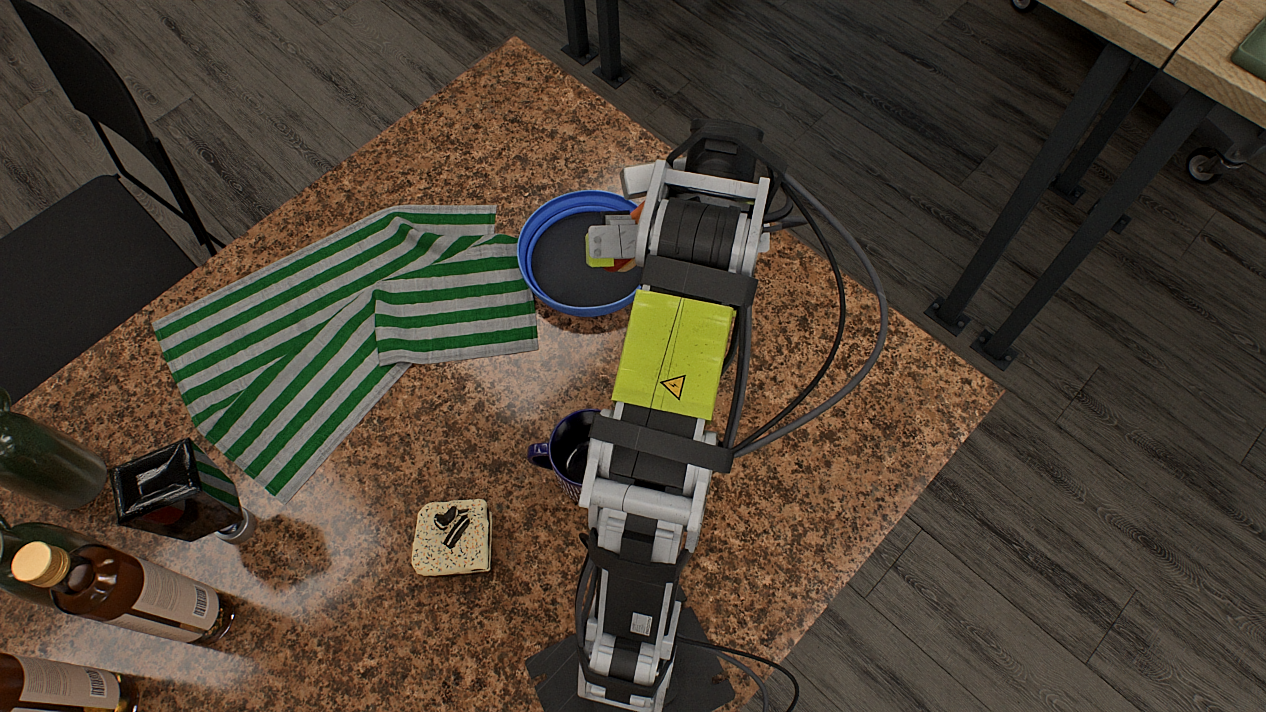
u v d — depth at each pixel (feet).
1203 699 4.856
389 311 3.363
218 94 7.235
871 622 5.111
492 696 2.728
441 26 7.535
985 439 5.626
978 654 5.009
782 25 7.432
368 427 3.170
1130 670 4.942
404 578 2.909
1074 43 7.256
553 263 3.465
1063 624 5.073
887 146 6.782
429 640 2.812
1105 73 3.818
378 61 7.359
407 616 2.850
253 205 6.675
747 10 7.528
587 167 3.706
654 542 1.841
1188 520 5.339
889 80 7.106
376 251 3.528
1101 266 6.219
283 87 7.249
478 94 3.920
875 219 6.460
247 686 2.758
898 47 7.278
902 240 6.366
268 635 2.831
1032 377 5.824
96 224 4.801
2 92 7.328
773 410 3.159
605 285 3.411
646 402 1.743
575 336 3.324
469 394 3.221
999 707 4.872
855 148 6.780
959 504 5.429
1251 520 5.327
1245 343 5.900
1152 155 3.922
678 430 1.732
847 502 2.992
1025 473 5.512
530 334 3.329
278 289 3.455
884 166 6.690
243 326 3.379
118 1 7.819
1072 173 6.317
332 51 7.431
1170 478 5.468
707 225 1.777
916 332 3.294
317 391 3.239
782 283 3.411
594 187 3.655
